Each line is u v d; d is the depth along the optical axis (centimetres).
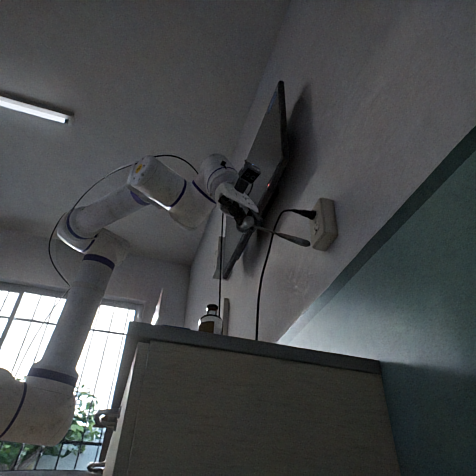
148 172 108.4
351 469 62.5
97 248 155.0
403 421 66.2
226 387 63.6
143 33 219.5
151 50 226.5
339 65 124.2
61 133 270.8
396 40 93.9
